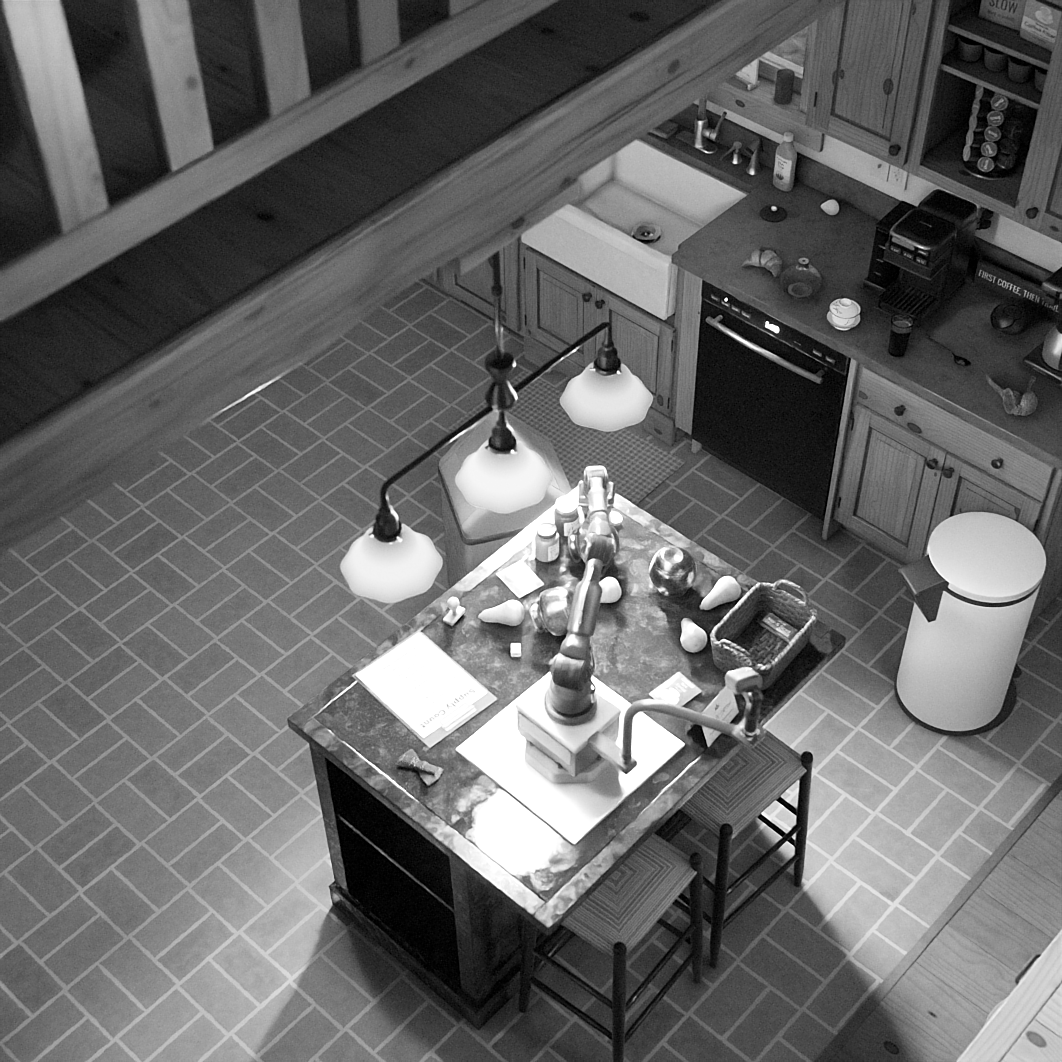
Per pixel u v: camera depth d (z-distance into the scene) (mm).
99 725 5566
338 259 2987
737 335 5698
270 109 2739
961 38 4996
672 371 6165
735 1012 4840
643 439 6441
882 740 5480
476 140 3094
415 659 4545
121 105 3189
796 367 5585
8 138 3120
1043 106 4802
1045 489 5191
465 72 3249
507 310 6651
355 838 4837
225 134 2717
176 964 4969
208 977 4939
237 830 5282
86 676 5706
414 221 3096
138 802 5358
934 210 5367
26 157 3077
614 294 6158
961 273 5538
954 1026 4801
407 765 4303
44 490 2729
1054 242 5432
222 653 5766
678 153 6180
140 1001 4890
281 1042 4798
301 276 2861
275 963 4967
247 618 5870
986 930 5007
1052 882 5114
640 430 6484
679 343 6057
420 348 6828
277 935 5029
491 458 3850
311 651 5766
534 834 4170
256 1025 4834
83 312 2775
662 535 4847
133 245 2662
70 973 4954
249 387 2981
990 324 5480
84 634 5832
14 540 2736
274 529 6157
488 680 4499
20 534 2739
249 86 3227
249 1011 4864
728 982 4904
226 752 5485
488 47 3309
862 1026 4805
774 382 5780
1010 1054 3941
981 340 5427
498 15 3041
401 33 2918
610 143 3444
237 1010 4867
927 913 5048
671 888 4399
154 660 5749
